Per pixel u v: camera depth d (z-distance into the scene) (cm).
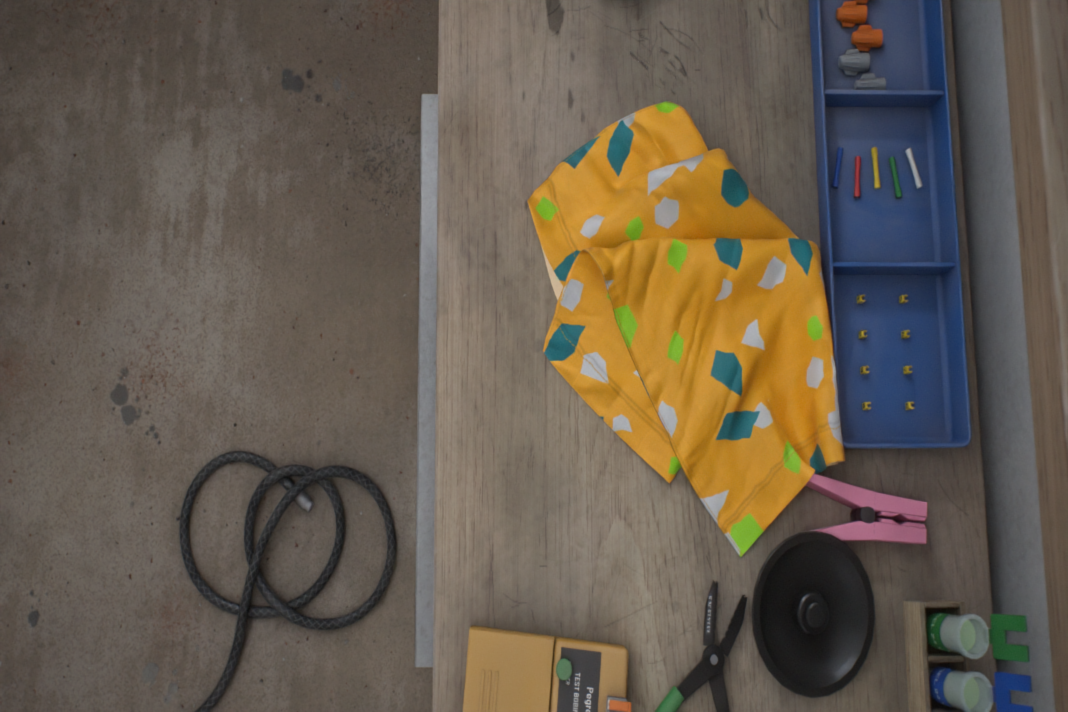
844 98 74.9
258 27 167.0
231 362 158.8
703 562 71.4
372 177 163.9
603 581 71.0
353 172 163.9
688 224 72.4
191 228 161.7
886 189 75.5
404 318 160.7
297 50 166.7
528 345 73.3
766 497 71.6
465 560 70.9
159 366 158.4
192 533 154.8
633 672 70.1
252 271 161.0
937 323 74.2
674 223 72.4
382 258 162.0
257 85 165.6
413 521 156.1
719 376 71.8
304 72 166.2
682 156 73.8
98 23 166.3
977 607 71.5
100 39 165.9
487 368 72.9
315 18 167.6
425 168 83.9
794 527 71.9
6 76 164.5
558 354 72.9
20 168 162.3
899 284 74.5
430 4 168.6
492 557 71.0
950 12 78.2
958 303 72.1
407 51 167.2
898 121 76.4
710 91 76.6
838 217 75.1
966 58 79.7
